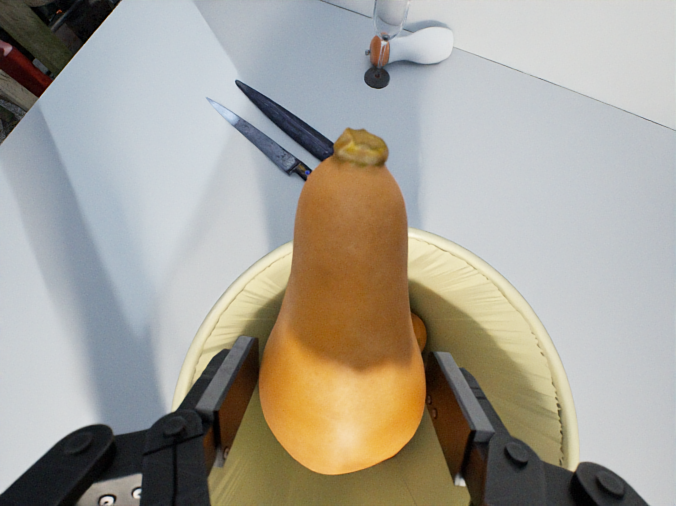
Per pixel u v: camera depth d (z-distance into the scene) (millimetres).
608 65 549
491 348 252
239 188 537
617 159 580
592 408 460
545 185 559
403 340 85
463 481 80
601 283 513
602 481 61
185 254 502
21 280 482
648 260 527
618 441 449
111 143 552
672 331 496
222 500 189
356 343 77
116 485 60
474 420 78
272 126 572
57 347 458
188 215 520
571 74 591
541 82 622
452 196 546
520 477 62
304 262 75
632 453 445
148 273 492
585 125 598
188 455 61
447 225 531
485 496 58
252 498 219
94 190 527
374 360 80
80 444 60
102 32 619
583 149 583
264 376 101
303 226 72
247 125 565
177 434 65
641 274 520
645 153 586
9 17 751
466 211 540
